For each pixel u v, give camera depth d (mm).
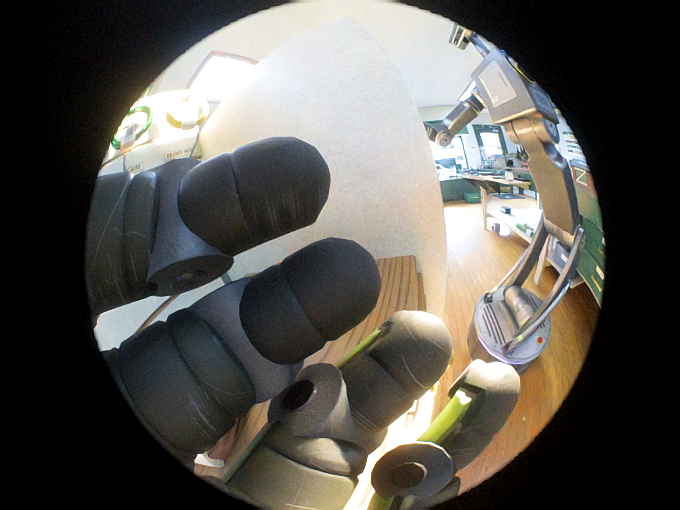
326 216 180
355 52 66
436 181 122
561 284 170
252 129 147
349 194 159
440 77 1064
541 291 558
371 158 133
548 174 144
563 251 320
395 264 159
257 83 104
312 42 58
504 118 176
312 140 139
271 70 90
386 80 82
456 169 3127
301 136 140
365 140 125
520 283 461
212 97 654
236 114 137
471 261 1293
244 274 301
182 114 105
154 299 119
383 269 159
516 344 310
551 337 271
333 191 163
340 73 88
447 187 3344
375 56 65
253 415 52
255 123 141
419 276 163
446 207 3139
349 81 92
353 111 112
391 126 110
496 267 1057
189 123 108
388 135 116
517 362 274
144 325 91
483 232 1658
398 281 133
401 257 168
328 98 109
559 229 191
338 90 101
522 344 311
